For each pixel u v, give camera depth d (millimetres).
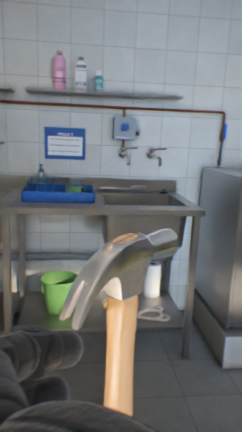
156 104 2399
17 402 78
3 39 2215
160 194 2406
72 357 142
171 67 2357
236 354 2076
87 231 2541
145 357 2165
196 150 2497
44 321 2150
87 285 287
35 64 2265
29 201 1980
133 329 330
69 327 2095
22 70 2265
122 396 338
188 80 2387
